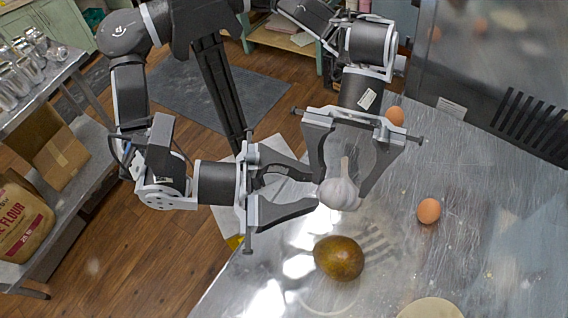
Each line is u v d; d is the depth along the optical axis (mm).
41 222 1265
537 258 463
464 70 653
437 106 791
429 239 525
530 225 500
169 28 521
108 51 488
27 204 1175
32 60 968
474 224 525
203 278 1435
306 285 510
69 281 1465
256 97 2063
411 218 552
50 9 2091
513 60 545
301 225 572
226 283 526
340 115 378
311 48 2056
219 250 1509
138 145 294
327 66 1870
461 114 757
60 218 1380
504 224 513
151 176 348
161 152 292
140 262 1507
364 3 1490
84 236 1624
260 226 362
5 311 1387
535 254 468
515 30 496
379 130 374
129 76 508
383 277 500
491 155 602
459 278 475
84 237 1620
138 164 362
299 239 558
